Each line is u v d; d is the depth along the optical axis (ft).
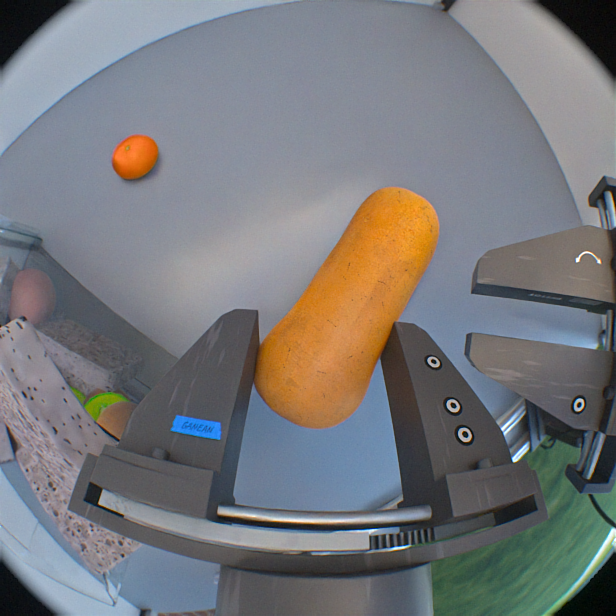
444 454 0.228
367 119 0.896
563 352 0.244
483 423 0.255
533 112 1.036
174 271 0.831
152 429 0.227
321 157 0.880
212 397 0.266
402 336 0.361
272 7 0.790
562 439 0.900
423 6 0.907
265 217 0.865
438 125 0.944
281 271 0.882
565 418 0.229
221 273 0.855
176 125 0.792
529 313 1.066
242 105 0.824
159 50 0.736
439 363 0.324
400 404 0.325
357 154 0.898
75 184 0.741
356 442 0.956
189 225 0.829
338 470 0.953
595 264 0.223
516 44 0.747
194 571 0.889
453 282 0.981
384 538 0.209
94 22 0.404
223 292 0.859
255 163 0.848
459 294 0.988
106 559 0.326
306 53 0.840
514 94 1.027
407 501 0.248
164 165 0.799
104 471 0.165
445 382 0.302
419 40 0.913
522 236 1.039
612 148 0.634
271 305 0.884
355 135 0.893
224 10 0.722
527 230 1.045
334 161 0.887
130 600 0.834
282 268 0.882
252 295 0.873
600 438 0.198
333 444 0.943
